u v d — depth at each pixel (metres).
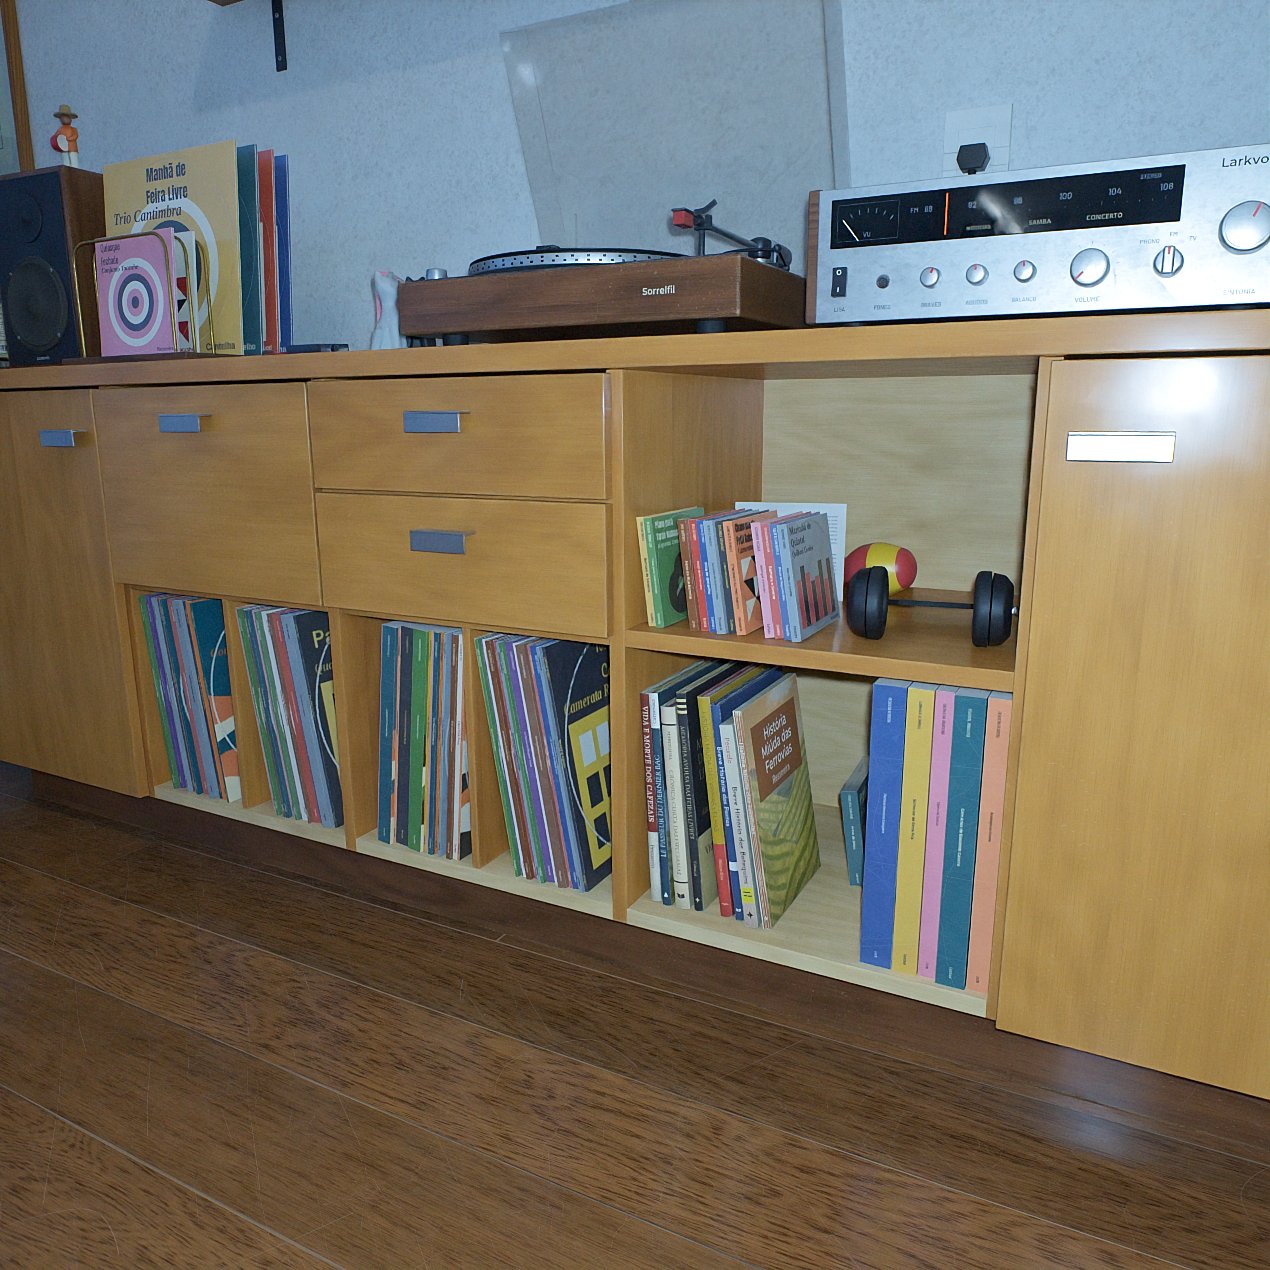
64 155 1.707
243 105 1.809
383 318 1.317
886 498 1.366
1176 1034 0.895
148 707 1.565
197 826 1.643
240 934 1.364
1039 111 1.213
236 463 1.325
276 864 1.565
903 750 0.998
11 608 1.648
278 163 1.563
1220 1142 0.960
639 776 1.181
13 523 1.598
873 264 0.959
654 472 1.138
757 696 1.154
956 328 0.854
